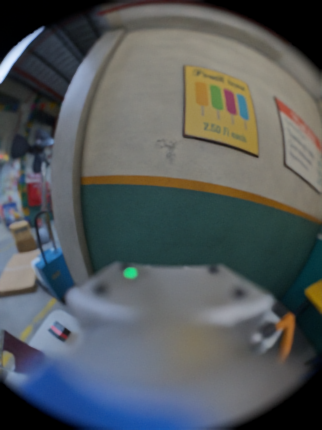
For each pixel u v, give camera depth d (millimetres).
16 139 245
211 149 350
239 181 371
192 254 492
